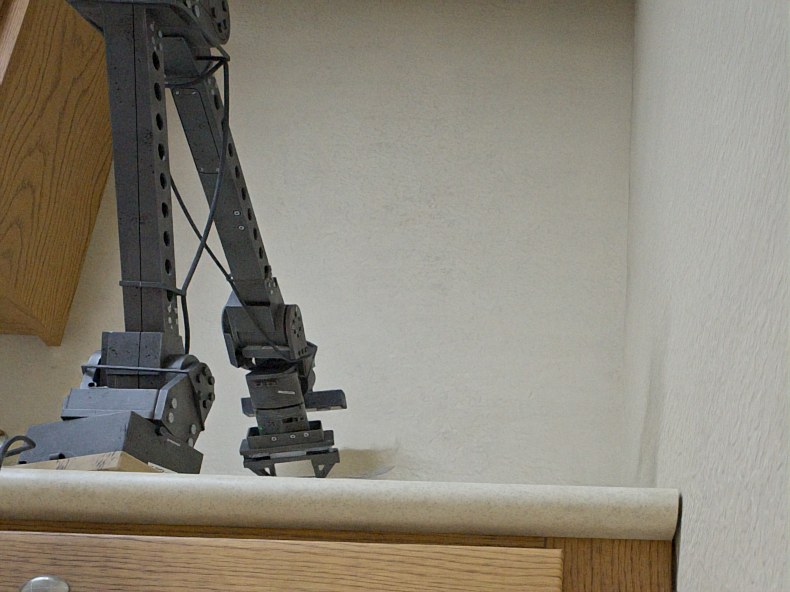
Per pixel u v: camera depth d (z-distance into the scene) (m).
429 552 0.744
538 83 1.797
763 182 0.505
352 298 1.616
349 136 1.755
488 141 1.745
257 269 1.193
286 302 1.615
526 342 1.575
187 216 1.122
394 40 1.846
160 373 0.926
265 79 1.813
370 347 1.577
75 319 1.609
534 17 1.863
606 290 1.613
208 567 0.742
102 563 0.745
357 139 1.752
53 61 1.533
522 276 1.627
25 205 1.469
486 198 1.694
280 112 1.781
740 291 0.551
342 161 1.733
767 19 0.524
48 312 1.545
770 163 0.490
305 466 1.493
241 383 1.554
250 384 1.298
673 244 0.919
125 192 0.909
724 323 0.599
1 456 0.734
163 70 0.914
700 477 0.659
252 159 1.738
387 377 1.554
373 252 1.653
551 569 0.736
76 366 1.572
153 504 0.757
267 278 1.208
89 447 0.844
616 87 1.789
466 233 1.665
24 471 0.766
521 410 1.525
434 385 1.546
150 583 0.738
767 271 0.480
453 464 1.489
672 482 0.815
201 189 1.713
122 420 0.844
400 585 0.733
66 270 1.594
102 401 0.874
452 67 1.817
